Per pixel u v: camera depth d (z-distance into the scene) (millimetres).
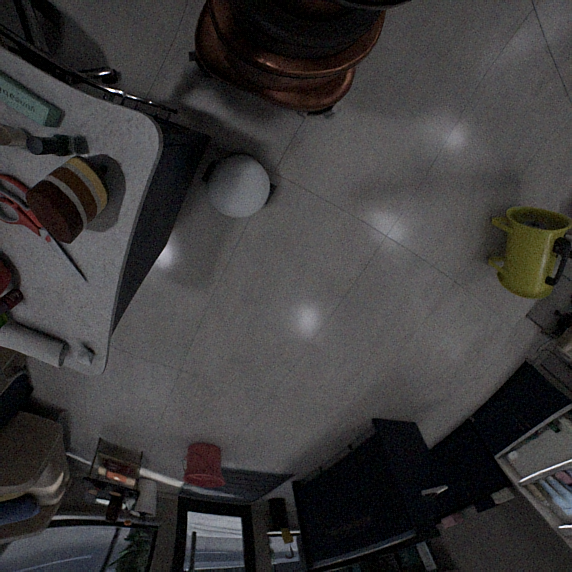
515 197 1203
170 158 466
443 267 1385
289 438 2064
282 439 2060
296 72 468
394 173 1090
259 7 314
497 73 856
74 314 402
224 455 2119
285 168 1034
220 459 1970
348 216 1172
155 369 1492
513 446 1893
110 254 361
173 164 518
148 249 675
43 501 1651
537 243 971
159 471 2254
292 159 1018
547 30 805
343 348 1587
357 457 2059
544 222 1084
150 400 1634
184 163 634
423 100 917
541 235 940
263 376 1622
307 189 1089
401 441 1953
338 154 1026
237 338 1442
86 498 1717
